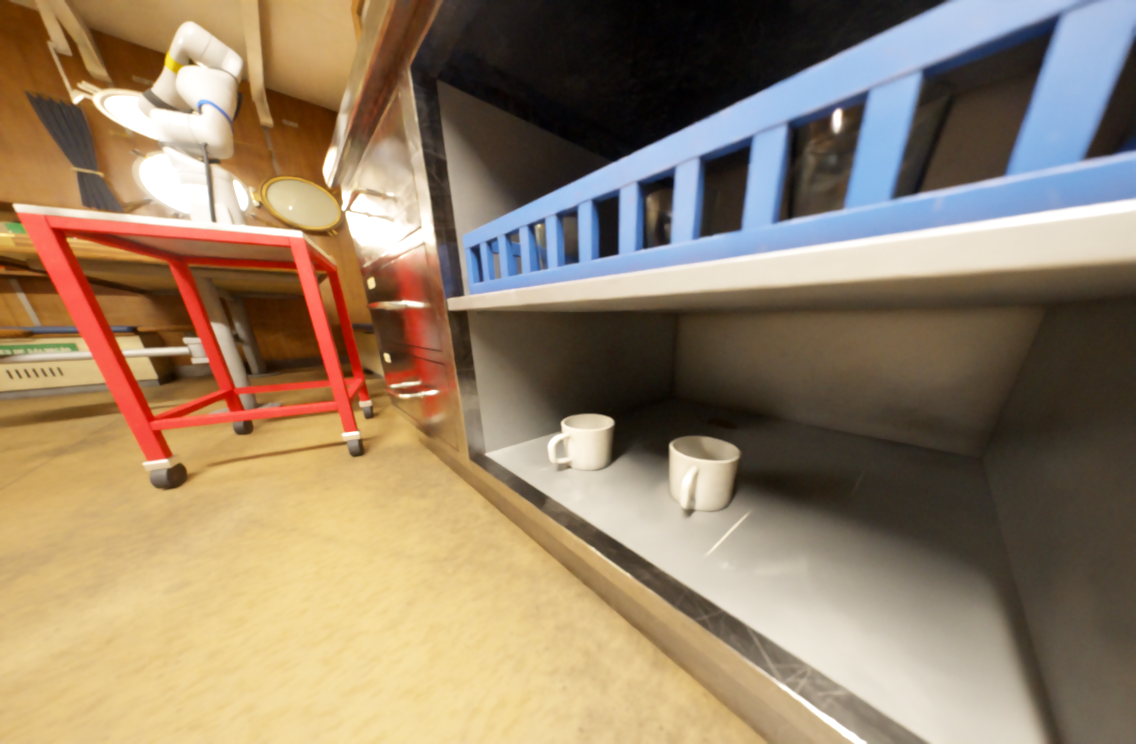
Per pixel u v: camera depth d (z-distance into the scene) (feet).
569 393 2.065
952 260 0.358
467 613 1.296
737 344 2.400
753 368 2.356
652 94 1.425
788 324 2.128
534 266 1.049
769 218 0.531
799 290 0.557
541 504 1.262
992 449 1.505
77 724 0.947
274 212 7.199
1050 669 0.628
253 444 3.110
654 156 0.646
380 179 1.673
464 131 1.327
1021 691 0.620
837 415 2.047
